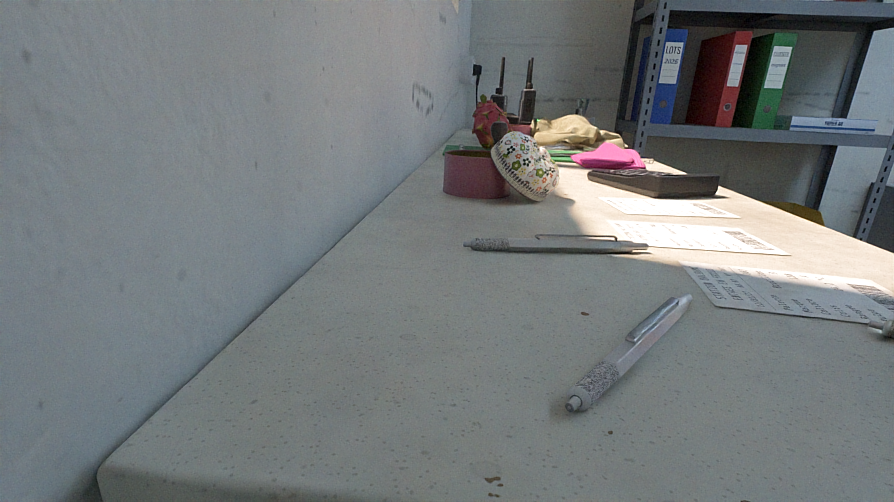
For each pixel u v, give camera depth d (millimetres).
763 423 167
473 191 512
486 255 330
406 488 132
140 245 162
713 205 540
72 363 138
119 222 152
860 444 158
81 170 136
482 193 512
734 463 147
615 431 159
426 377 184
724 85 1694
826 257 364
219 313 215
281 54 257
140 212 161
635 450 151
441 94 1075
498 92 1037
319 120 322
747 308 260
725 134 1713
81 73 134
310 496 130
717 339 226
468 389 178
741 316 252
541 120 1224
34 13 119
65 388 136
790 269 332
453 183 520
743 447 154
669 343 220
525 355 203
